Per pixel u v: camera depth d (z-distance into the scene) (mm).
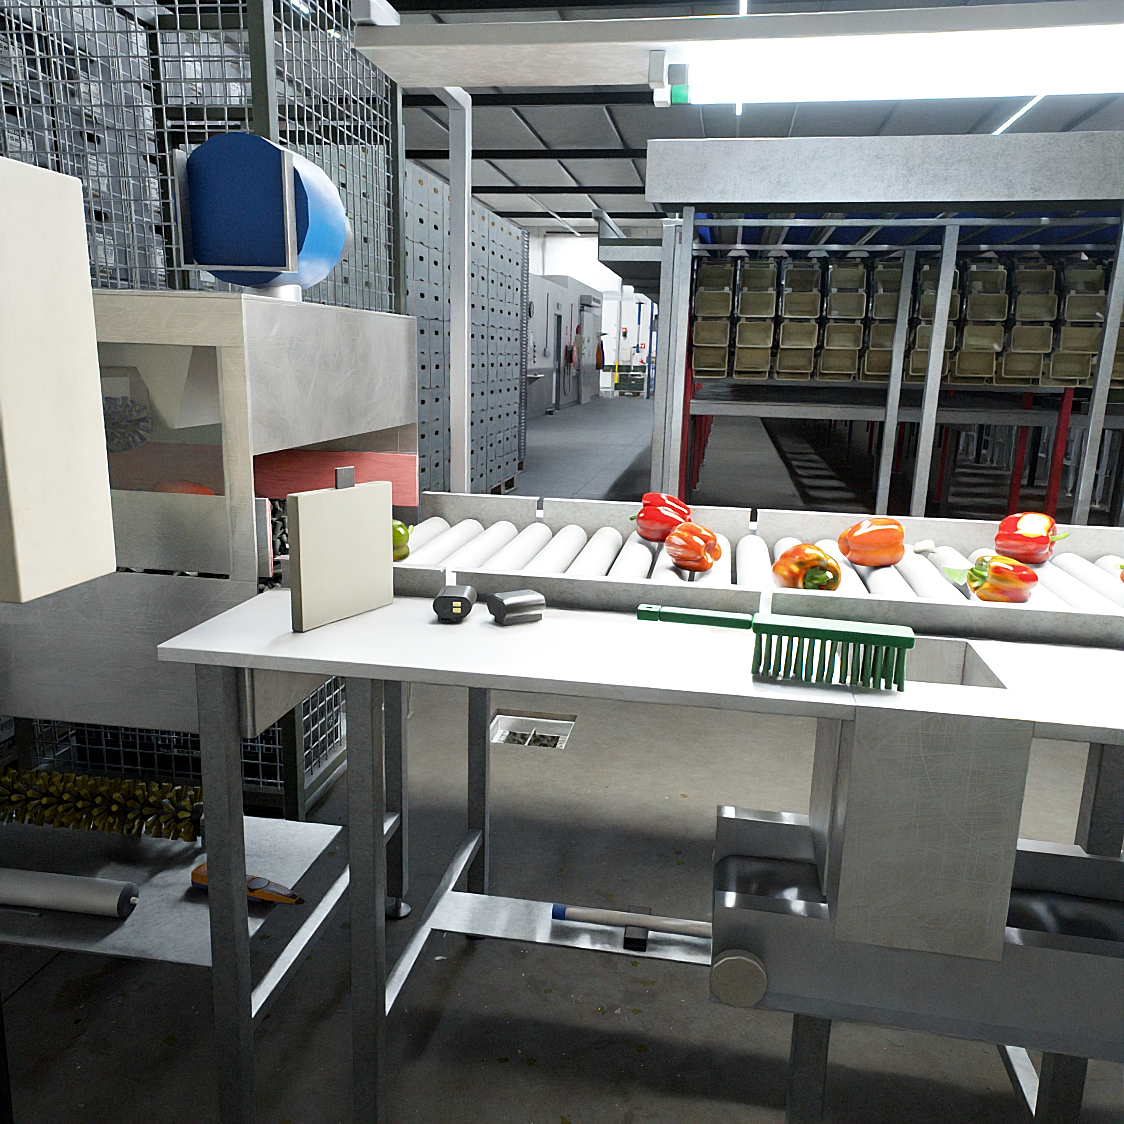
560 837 2537
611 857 2445
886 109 18343
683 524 1491
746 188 3229
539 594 1158
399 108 2889
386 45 1337
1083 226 3963
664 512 1660
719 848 1247
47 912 1701
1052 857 1174
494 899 1779
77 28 2769
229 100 3584
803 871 1205
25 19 2575
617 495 8713
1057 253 4921
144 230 2960
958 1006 1044
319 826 2018
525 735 3415
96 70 2855
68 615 1341
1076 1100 1249
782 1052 1786
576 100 17300
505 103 17517
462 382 1891
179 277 3128
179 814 1881
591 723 3322
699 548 1443
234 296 1198
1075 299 4598
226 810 1330
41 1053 1743
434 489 6423
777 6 13150
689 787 2853
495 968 1997
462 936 2102
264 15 2063
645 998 1919
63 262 965
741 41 1266
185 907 1722
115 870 1837
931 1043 1825
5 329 895
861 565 1552
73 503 1000
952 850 925
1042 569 1588
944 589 1412
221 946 1382
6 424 903
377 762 1334
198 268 1434
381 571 1189
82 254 992
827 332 4818
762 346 4848
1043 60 1241
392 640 1066
